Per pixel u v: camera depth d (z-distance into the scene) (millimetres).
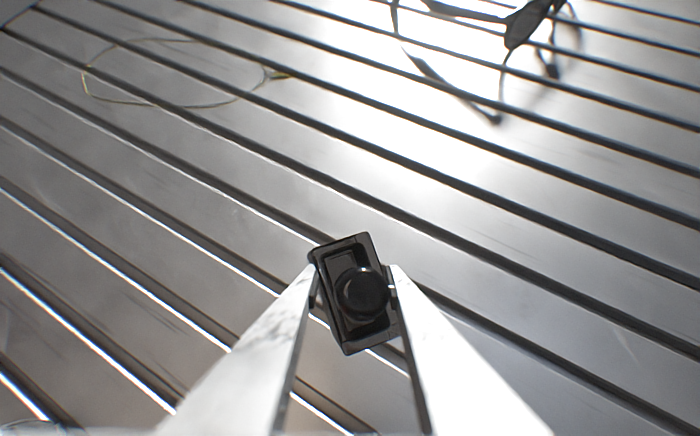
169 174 325
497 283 256
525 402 221
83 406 239
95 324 265
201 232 294
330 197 300
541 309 246
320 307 263
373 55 377
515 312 246
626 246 262
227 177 318
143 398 239
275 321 119
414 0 415
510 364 231
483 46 371
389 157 324
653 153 296
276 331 113
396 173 306
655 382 221
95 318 267
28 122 370
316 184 307
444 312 251
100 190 322
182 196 312
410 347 109
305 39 401
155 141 344
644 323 237
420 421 93
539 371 228
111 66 402
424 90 348
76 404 240
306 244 282
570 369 235
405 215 291
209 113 356
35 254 296
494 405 82
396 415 223
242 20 431
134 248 292
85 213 312
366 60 378
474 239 273
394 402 226
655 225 267
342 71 369
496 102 336
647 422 212
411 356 107
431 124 333
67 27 443
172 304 280
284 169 317
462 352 102
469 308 250
